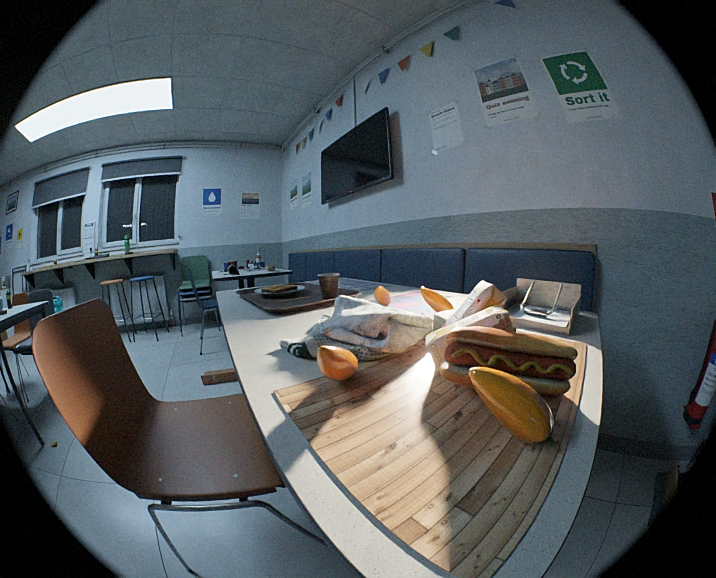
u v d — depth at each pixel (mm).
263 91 1799
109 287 1949
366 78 1540
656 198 312
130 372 435
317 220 2443
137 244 2265
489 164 943
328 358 200
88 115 795
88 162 1418
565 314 400
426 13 842
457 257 1126
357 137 1617
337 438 161
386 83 1376
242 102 1910
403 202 1448
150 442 334
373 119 1444
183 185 2488
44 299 615
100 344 333
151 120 1589
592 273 593
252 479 327
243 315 550
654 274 371
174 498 217
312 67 1541
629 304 479
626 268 487
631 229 448
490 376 151
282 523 470
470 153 1013
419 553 58
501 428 147
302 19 915
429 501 94
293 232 3053
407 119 1300
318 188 2370
